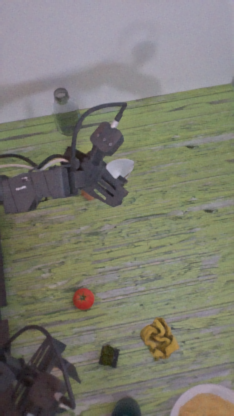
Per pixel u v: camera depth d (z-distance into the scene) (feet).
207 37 3.563
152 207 3.788
